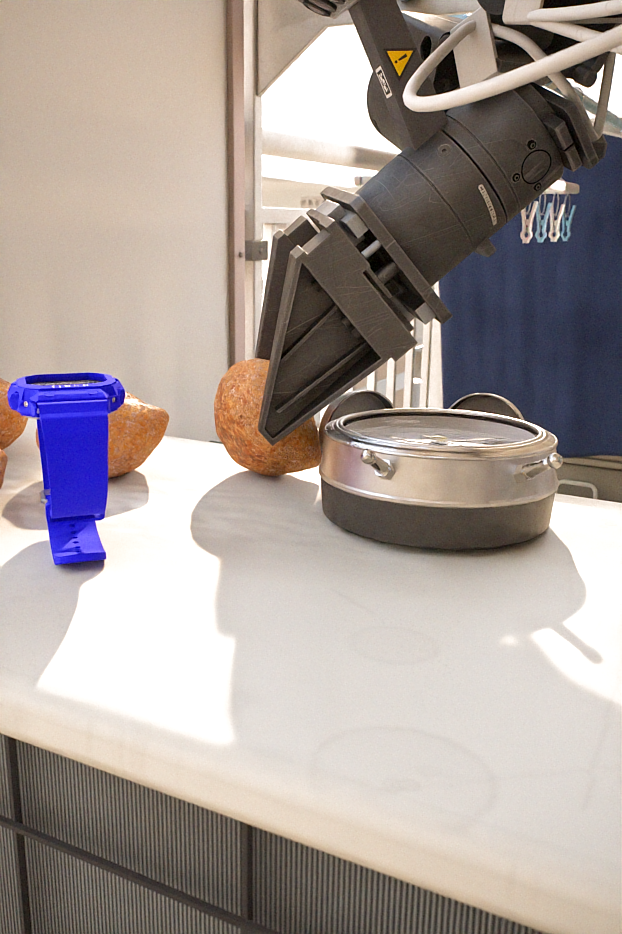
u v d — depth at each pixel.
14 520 0.411
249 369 0.455
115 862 0.277
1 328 0.920
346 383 0.429
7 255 0.914
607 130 2.795
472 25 0.412
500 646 0.296
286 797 0.226
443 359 2.000
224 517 0.420
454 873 0.207
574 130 0.412
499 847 0.203
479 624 0.312
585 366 1.941
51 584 0.340
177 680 0.271
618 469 2.366
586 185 1.843
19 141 0.907
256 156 1.293
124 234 1.071
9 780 0.284
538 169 0.426
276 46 1.240
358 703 0.259
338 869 0.236
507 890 0.201
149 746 0.246
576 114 0.407
